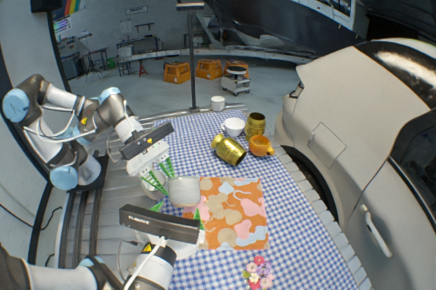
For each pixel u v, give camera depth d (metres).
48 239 0.815
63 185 0.332
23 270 0.056
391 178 0.327
